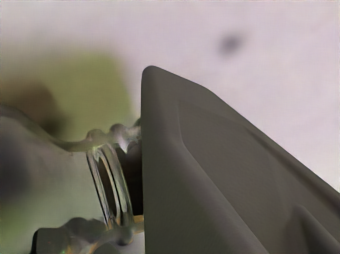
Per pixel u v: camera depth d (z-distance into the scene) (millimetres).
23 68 155
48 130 165
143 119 136
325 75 177
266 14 163
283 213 127
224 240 88
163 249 105
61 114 164
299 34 168
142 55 161
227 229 90
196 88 148
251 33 165
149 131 130
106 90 163
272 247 118
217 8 159
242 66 169
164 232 107
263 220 122
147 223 114
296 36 169
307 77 176
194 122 136
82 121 166
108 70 160
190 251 96
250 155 136
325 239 118
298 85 177
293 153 189
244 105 176
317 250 118
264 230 120
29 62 154
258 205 125
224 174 128
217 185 124
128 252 194
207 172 126
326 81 179
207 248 92
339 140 191
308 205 132
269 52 169
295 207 129
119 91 164
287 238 121
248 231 91
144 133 132
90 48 156
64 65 157
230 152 134
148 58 161
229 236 88
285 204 129
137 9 154
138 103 168
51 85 159
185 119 136
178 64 164
